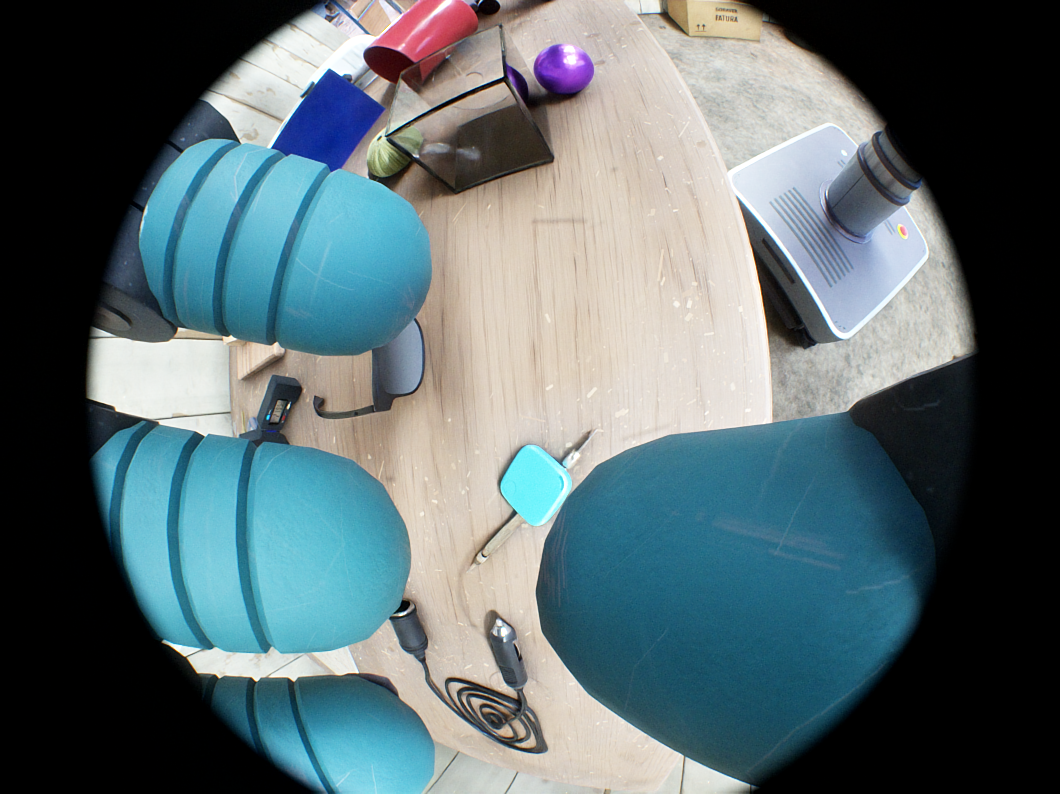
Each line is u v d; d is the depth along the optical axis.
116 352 0.158
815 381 0.749
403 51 0.141
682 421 0.151
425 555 0.217
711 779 0.180
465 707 0.223
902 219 0.348
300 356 0.267
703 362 0.145
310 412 0.263
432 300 0.201
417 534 0.218
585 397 0.168
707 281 0.141
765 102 0.653
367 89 0.239
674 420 0.152
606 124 0.150
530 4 0.154
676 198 0.142
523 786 0.247
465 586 0.206
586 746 0.179
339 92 0.167
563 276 0.168
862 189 0.308
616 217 0.155
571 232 0.165
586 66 0.124
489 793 0.227
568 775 0.189
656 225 0.148
